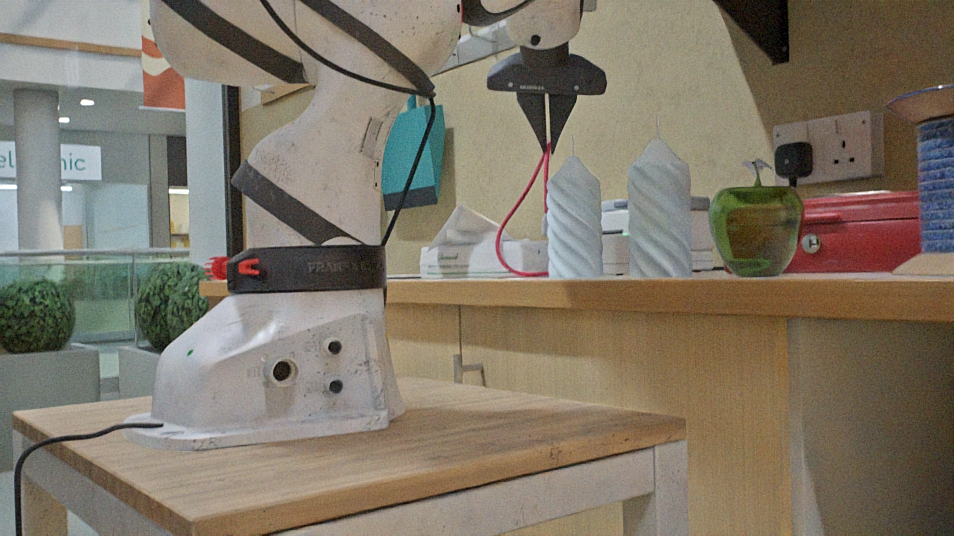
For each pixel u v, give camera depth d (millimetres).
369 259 698
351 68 675
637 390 933
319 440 621
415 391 850
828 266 947
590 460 612
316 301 670
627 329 942
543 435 615
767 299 776
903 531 900
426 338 1264
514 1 934
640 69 1492
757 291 785
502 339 1120
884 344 882
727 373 838
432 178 1912
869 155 1129
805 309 746
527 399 780
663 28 1449
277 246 684
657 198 941
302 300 666
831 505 823
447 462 540
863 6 1168
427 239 2043
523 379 1088
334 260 676
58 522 784
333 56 679
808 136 1195
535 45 1005
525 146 1745
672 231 938
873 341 870
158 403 653
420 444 597
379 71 685
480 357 1159
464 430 642
